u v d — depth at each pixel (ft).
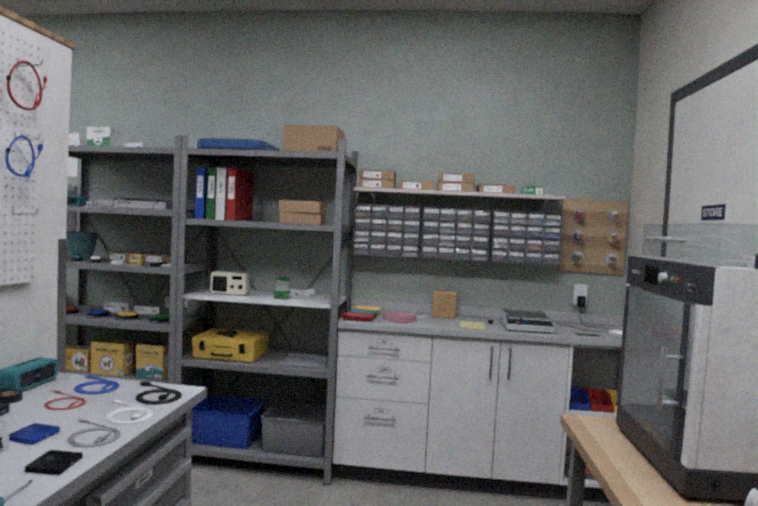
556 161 9.831
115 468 3.799
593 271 9.776
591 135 9.738
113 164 10.835
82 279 11.013
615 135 9.688
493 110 9.921
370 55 10.138
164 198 10.738
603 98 9.684
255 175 10.498
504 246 9.478
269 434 9.391
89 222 10.930
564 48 9.724
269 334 10.606
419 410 8.960
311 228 8.945
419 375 8.934
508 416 8.794
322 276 10.431
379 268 10.296
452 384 8.877
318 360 9.675
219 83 10.502
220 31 10.455
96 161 10.876
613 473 3.894
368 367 9.028
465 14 9.901
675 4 8.072
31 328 4.995
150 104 10.687
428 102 10.052
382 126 10.171
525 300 10.005
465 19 9.906
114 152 10.185
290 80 10.336
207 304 10.486
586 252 9.776
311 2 9.834
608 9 9.401
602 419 5.064
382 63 10.119
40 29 4.846
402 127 10.128
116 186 10.848
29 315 4.961
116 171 10.834
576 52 9.702
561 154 9.815
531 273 9.971
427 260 10.184
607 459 4.142
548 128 9.821
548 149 9.838
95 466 3.365
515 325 8.740
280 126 10.398
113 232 10.899
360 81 10.182
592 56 9.673
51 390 4.676
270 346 10.615
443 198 10.098
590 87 9.702
